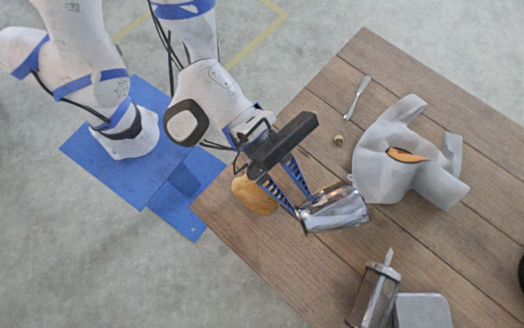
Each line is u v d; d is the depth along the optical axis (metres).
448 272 0.588
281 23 1.920
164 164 0.802
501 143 0.694
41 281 1.341
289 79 1.763
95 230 1.426
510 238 0.617
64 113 1.654
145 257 1.386
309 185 0.648
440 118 0.715
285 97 1.717
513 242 0.611
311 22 1.928
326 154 0.676
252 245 0.600
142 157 0.808
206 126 0.500
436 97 0.737
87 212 1.457
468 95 0.740
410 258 0.596
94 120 0.610
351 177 0.657
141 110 0.759
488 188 0.653
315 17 1.944
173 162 0.805
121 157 0.798
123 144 0.741
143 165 0.800
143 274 1.359
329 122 0.706
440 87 0.748
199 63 0.471
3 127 1.616
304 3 1.987
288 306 1.322
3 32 0.483
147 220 1.448
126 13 1.928
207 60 0.479
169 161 0.806
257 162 0.397
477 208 0.636
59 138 1.598
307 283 0.576
